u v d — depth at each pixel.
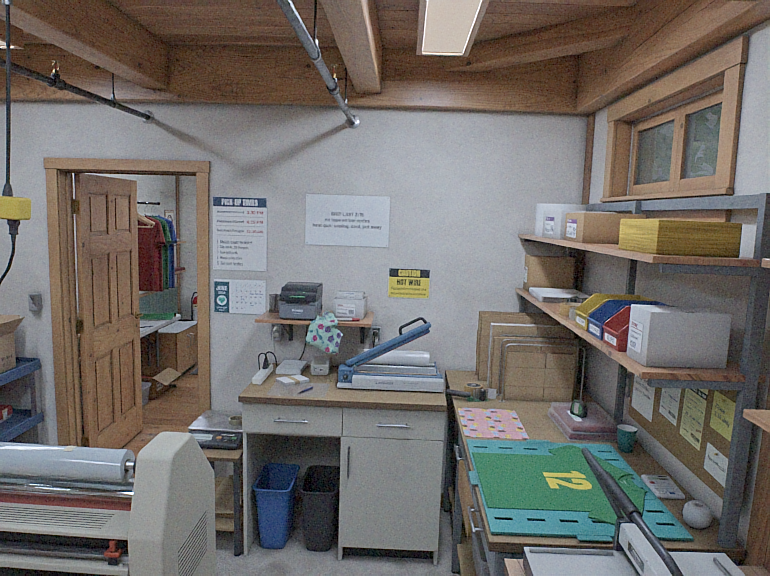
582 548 1.616
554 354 2.873
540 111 3.204
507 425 2.545
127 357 4.313
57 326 3.489
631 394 2.414
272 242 3.397
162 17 2.722
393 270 3.393
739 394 1.565
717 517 1.797
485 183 3.314
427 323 3.019
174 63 3.191
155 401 5.332
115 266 4.062
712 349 1.598
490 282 3.389
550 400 2.904
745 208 1.629
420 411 2.841
